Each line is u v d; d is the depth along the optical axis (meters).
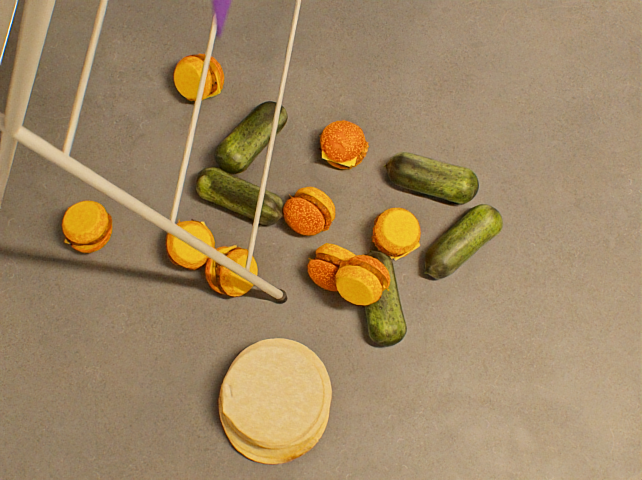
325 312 1.380
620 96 1.471
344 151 1.386
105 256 1.401
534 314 1.381
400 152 1.402
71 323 1.374
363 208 1.422
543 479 1.320
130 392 1.349
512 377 1.357
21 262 1.398
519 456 1.328
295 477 1.319
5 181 0.992
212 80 1.414
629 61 1.487
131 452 1.327
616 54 1.490
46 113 1.460
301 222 1.356
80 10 1.506
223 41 1.493
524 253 1.405
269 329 1.373
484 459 1.327
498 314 1.381
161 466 1.322
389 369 1.359
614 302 1.386
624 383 1.355
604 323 1.378
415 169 1.384
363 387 1.352
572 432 1.337
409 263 1.400
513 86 1.475
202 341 1.368
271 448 1.307
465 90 1.473
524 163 1.442
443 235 1.373
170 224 1.066
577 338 1.372
